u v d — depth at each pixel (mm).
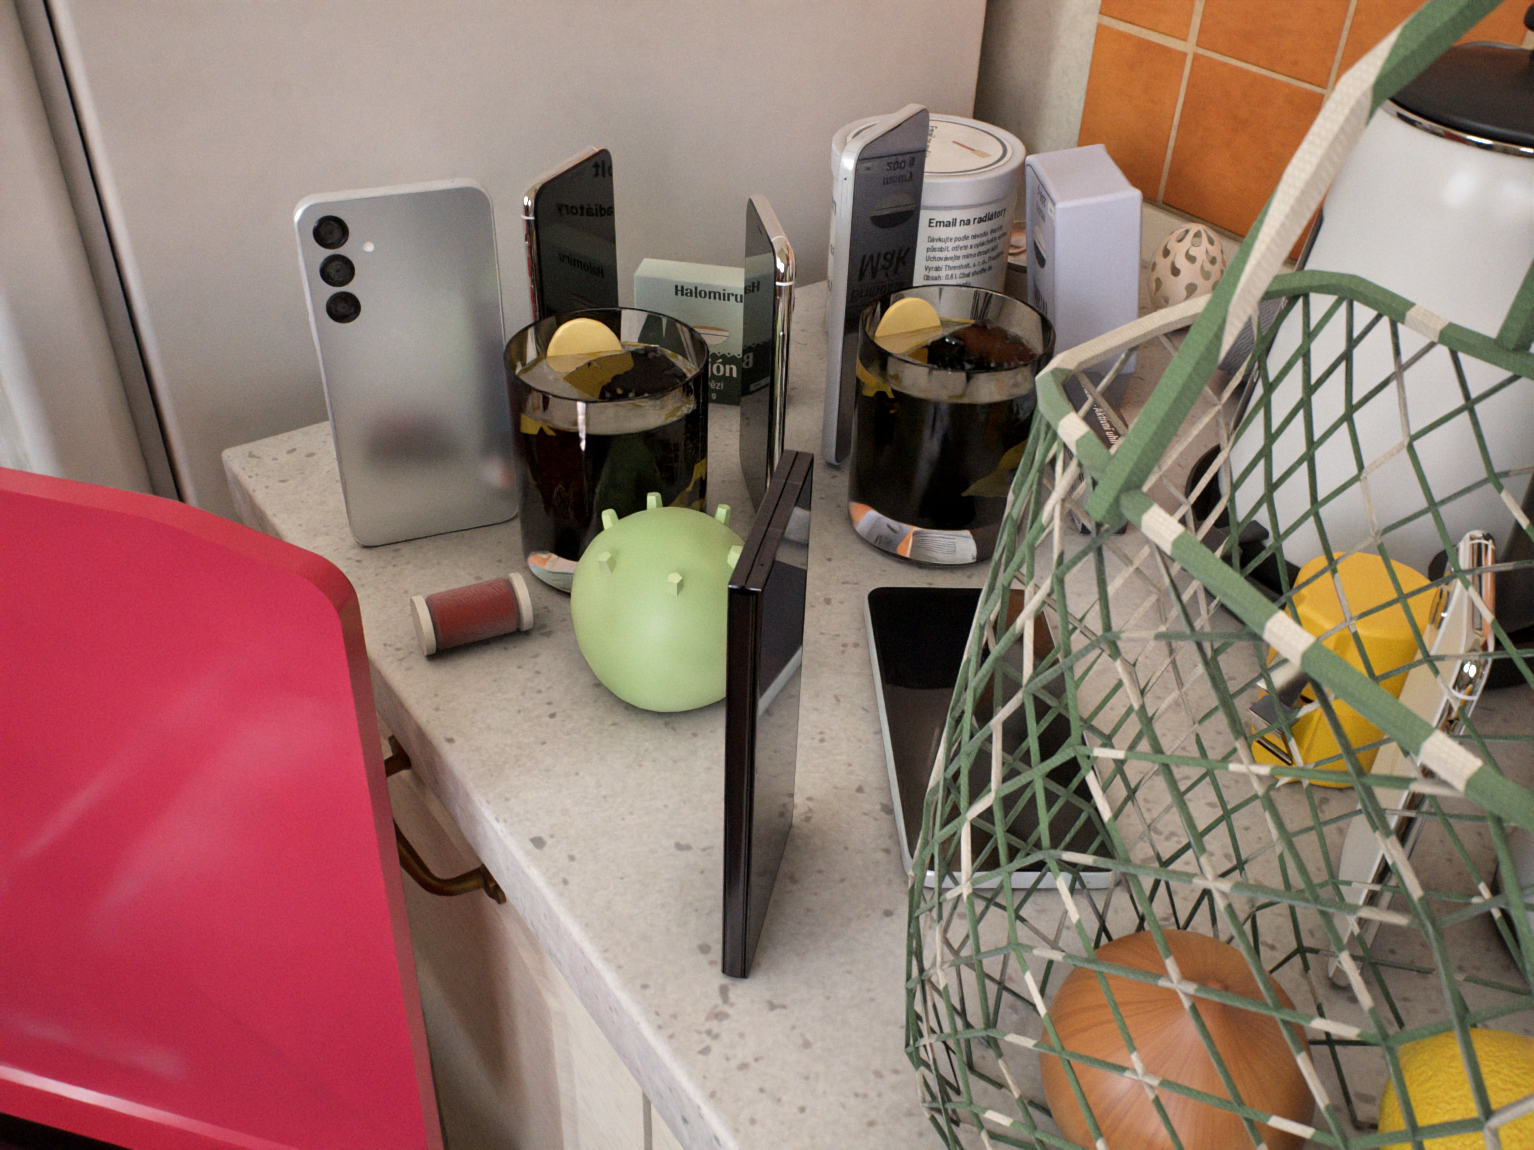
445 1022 812
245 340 710
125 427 699
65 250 640
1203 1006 358
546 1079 651
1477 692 373
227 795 528
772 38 801
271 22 640
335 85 671
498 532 649
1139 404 762
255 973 589
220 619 476
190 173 653
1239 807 430
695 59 779
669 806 512
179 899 574
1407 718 207
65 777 548
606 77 753
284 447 704
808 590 619
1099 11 899
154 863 564
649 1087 450
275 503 663
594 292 683
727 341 727
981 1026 439
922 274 750
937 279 752
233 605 470
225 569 462
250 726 502
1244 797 523
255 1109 656
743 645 367
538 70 728
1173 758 257
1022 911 476
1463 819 370
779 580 385
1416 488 544
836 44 830
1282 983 456
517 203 760
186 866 560
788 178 860
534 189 614
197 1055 641
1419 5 729
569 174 634
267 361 722
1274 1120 263
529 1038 652
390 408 600
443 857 677
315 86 666
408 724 561
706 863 490
